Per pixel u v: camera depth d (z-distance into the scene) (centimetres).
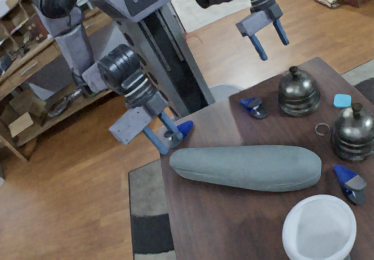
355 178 35.2
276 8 62.2
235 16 232.9
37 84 245.4
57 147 202.0
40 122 203.4
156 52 85.6
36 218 151.0
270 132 53.0
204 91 103.8
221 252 39.8
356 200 34.9
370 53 129.7
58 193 159.5
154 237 109.1
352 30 151.0
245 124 57.5
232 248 39.5
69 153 187.1
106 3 54.9
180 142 61.3
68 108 202.5
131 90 53.0
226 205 45.8
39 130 201.5
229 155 44.1
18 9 180.7
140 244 109.0
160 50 86.1
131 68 52.1
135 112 53.6
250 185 43.3
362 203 34.2
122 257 108.1
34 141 232.3
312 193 40.1
